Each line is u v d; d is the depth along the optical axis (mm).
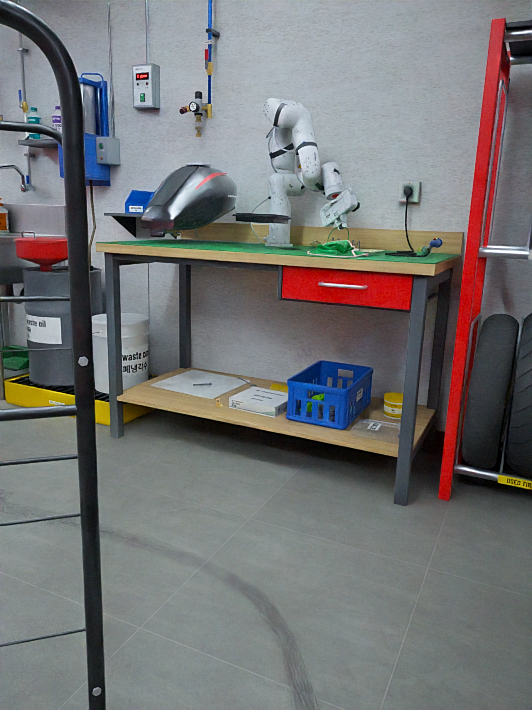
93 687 986
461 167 2365
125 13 2890
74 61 3077
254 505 2051
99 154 2993
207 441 2613
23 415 849
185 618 1470
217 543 1807
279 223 2401
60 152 2984
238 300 2934
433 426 2551
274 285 2831
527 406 1853
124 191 3104
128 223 3054
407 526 1945
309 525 1930
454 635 1442
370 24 2408
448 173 2390
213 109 2787
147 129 2967
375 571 1691
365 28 2419
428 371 2588
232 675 1294
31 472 2252
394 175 2484
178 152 2915
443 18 2288
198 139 2853
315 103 2570
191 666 1316
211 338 3050
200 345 3088
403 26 2355
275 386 2763
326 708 1216
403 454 2042
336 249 2021
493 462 2058
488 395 1911
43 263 2840
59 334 2893
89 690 991
